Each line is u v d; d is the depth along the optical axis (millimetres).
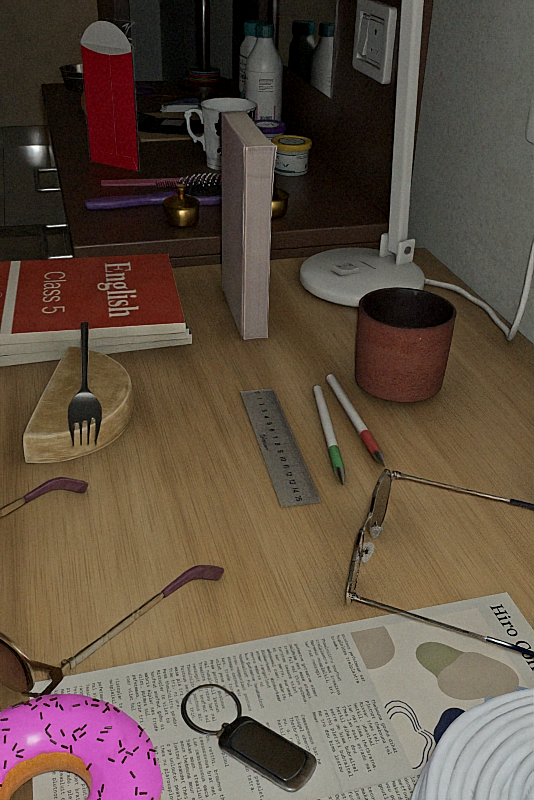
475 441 679
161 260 897
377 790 415
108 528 577
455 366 784
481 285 920
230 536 574
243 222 753
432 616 515
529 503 559
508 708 394
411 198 1067
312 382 752
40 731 402
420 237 1055
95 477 626
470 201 922
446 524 590
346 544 570
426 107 997
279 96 1374
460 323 861
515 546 573
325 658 485
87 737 399
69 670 450
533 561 560
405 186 897
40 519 583
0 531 572
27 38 3810
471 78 889
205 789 413
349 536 577
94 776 386
